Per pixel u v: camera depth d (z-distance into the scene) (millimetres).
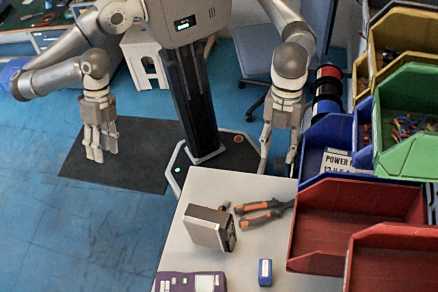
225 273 918
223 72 2692
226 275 914
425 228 392
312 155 846
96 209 2121
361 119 585
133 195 2153
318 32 1898
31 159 2416
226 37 2931
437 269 423
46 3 2292
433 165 325
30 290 1832
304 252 713
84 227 2055
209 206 1039
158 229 2006
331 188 687
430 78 350
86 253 1954
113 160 2319
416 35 430
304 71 711
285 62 692
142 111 2550
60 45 943
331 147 802
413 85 365
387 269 439
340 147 836
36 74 875
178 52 1375
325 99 1245
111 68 2722
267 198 1034
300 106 752
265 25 2237
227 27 2849
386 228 409
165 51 1384
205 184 1083
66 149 2429
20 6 2459
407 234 412
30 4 2438
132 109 2574
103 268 1892
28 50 3286
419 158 322
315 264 642
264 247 949
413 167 335
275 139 2281
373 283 431
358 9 1994
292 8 991
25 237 2045
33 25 2195
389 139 378
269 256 932
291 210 1003
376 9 526
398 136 371
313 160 839
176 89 1524
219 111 2467
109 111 852
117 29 982
